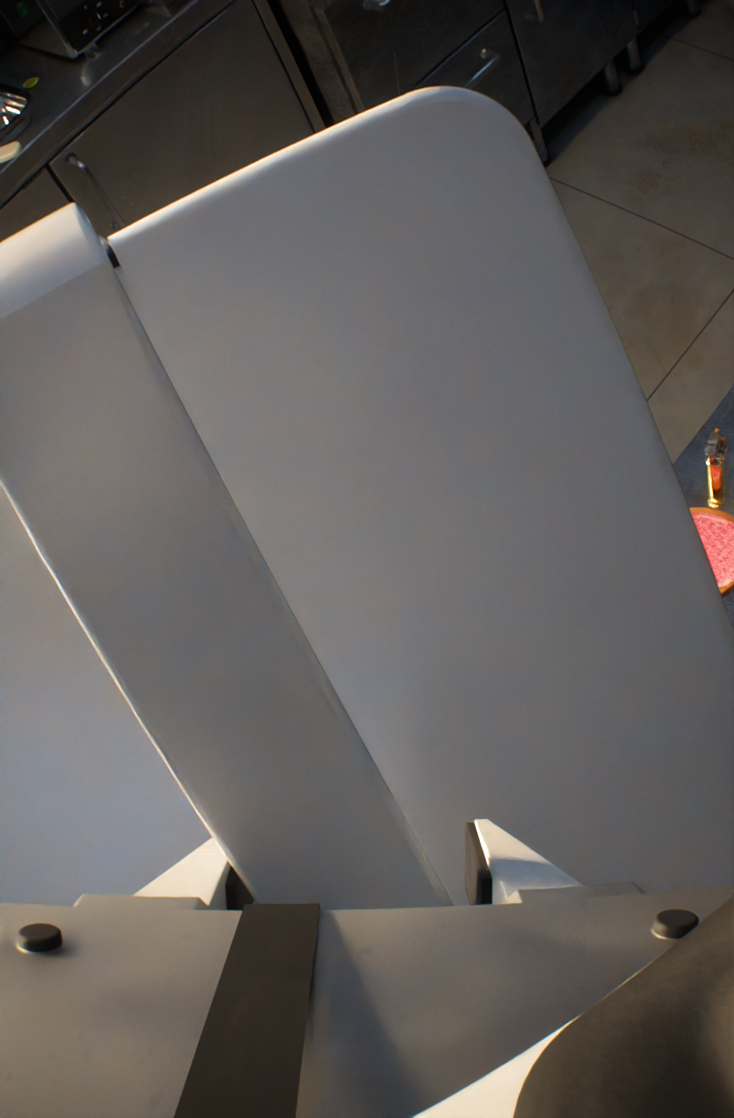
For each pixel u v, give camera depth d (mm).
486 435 287
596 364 288
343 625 293
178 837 300
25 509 166
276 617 178
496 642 302
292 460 281
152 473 169
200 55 1630
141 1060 103
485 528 293
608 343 287
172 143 1693
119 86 1533
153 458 168
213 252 265
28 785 290
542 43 2051
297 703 183
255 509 282
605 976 122
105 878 300
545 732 311
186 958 129
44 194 1564
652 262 2178
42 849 295
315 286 271
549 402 288
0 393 161
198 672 178
